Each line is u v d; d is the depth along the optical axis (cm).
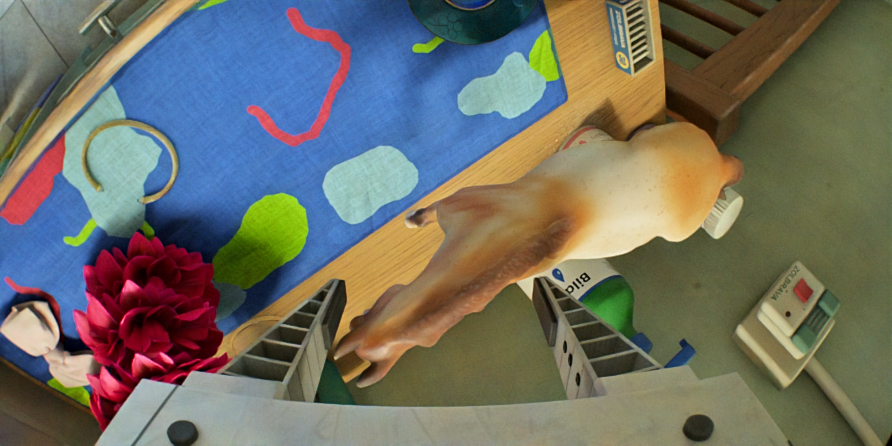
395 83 29.1
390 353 14.3
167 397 7.4
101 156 21.8
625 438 6.6
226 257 30.7
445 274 14.7
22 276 22.0
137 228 25.8
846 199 37.5
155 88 21.6
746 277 39.2
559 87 35.8
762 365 32.3
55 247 22.8
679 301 41.2
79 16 64.8
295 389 10.7
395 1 25.6
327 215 32.8
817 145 43.2
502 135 36.2
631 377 9.5
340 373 45.4
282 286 34.8
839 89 45.8
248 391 9.3
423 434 7.1
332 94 27.5
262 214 30.1
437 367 47.0
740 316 37.3
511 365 44.3
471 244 15.7
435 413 7.6
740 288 38.9
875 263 31.5
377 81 28.4
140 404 7.1
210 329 25.4
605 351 12.1
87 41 69.1
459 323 49.3
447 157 34.9
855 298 31.2
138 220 25.5
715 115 43.2
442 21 26.5
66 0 60.8
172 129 23.6
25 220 20.5
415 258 40.1
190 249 28.8
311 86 26.5
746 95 47.0
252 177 28.2
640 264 45.4
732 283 39.6
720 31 62.1
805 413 28.1
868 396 24.7
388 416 7.6
